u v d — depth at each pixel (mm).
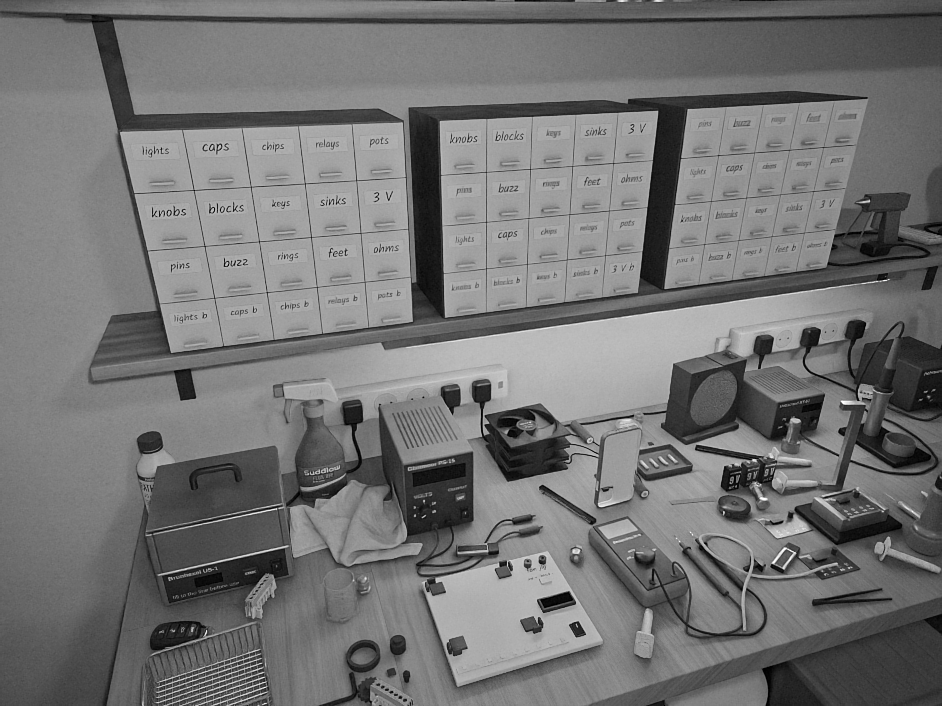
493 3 837
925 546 1030
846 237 1390
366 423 1245
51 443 1077
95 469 1117
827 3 983
